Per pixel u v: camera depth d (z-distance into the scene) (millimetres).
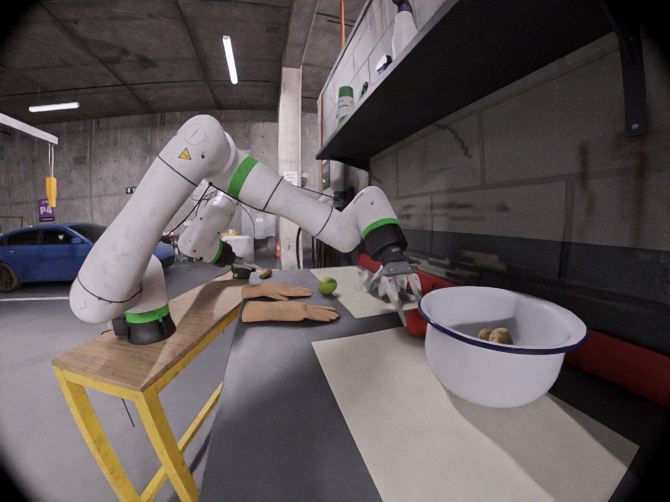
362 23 959
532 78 310
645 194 188
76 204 5573
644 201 190
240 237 1285
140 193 340
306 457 191
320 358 390
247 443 203
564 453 147
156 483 563
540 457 151
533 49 252
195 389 1287
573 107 257
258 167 558
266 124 7174
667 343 166
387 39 769
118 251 332
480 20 224
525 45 248
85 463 637
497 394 197
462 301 375
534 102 319
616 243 227
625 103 189
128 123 5768
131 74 3937
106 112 5201
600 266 249
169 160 342
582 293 276
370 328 507
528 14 196
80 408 388
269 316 538
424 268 733
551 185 319
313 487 158
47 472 551
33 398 880
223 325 742
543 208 340
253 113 6986
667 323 168
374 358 384
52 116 4569
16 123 1172
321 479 166
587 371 249
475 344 197
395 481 159
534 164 346
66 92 3836
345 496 149
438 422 225
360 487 157
